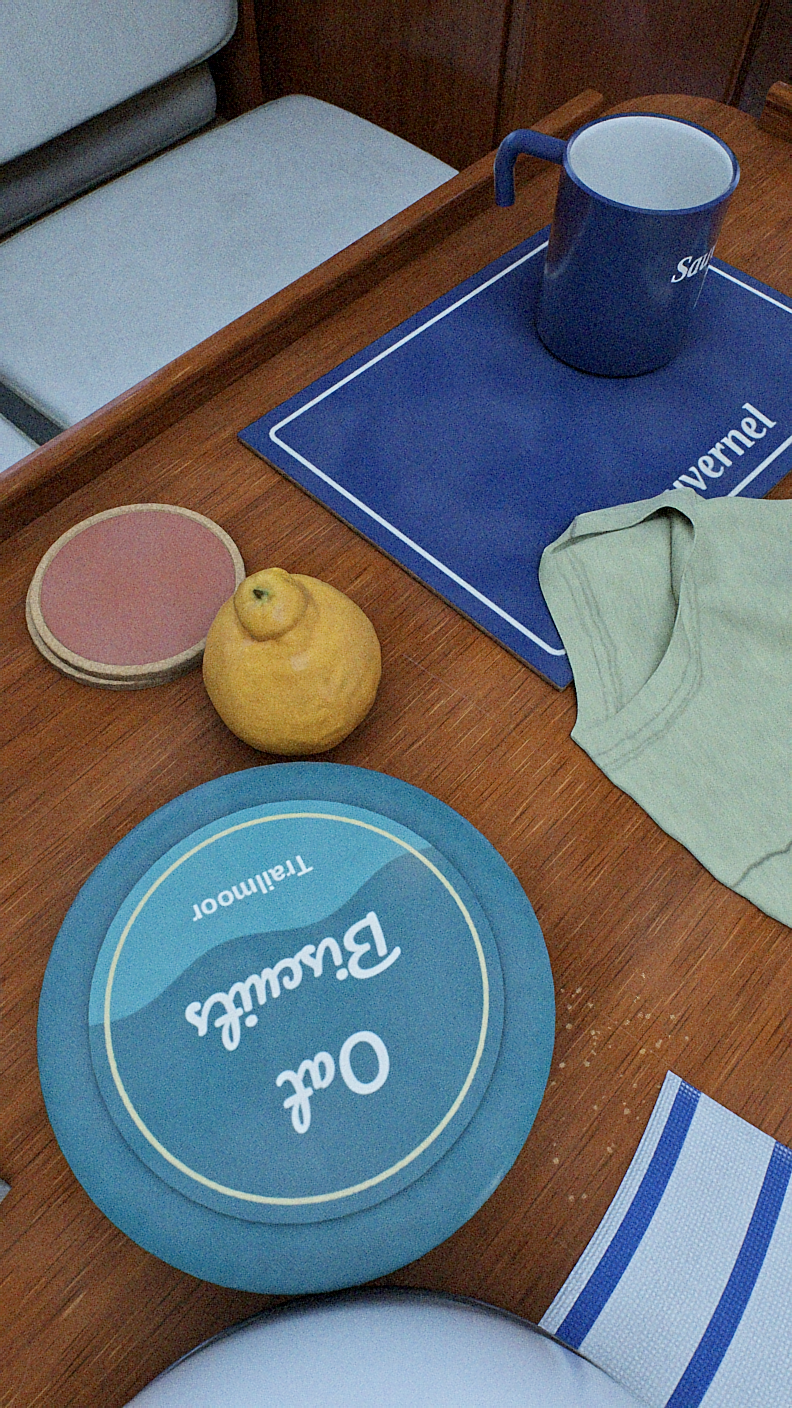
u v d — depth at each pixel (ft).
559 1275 0.983
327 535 1.472
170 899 0.952
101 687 1.325
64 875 1.192
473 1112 0.857
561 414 1.589
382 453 1.538
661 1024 1.111
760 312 1.727
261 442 1.547
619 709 1.317
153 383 1.514
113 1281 0.975
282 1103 0.858
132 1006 0.899
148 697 1.323
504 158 1.502
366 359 1.649
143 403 1.498
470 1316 0.798
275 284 3.105
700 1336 0.957
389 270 1.776
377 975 0.917
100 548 1.408
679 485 1.513
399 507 1.481
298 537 1.470
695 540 1.359
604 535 1.402
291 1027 0.892
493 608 1.387
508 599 1.396
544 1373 0.723
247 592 1.100
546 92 3.594
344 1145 0.842
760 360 1.662
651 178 1.574
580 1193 1.022
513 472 1.522
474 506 1.485
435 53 3.556
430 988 0.911
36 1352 0.944
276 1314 0.896
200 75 4.066
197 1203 0.821
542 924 1.169
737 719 1.308
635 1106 1.066
